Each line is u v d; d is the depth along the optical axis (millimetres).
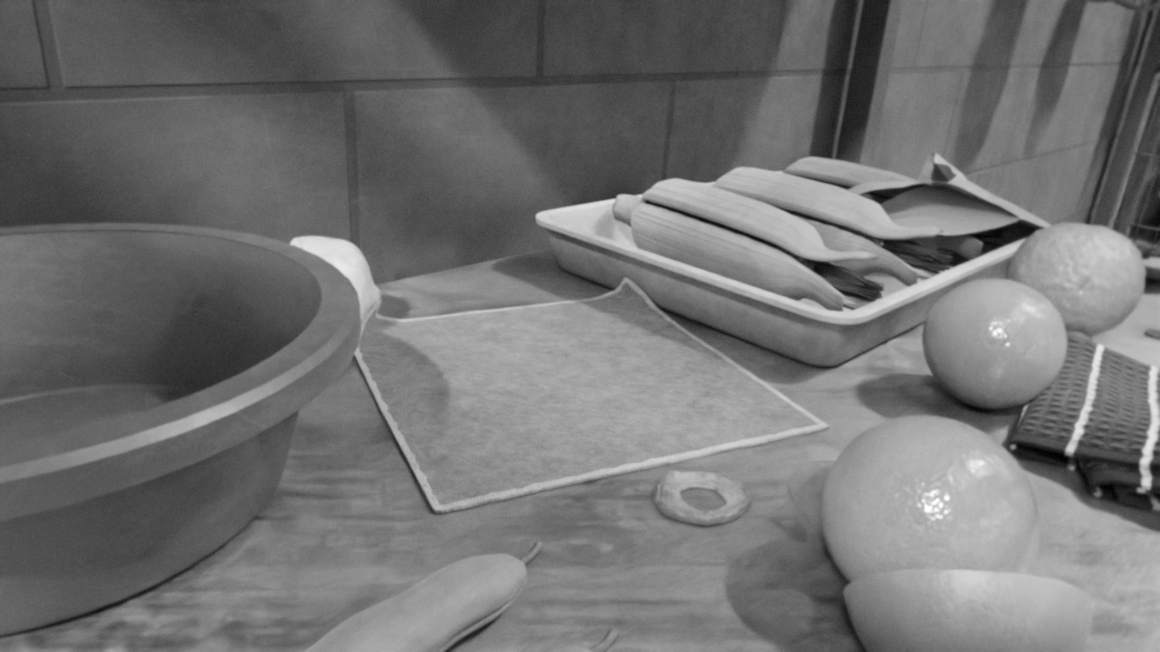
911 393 504
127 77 530
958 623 240
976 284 473
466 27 697
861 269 663
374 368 487
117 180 545
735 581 329
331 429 421
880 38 1087
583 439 422
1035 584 238
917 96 1341
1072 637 240
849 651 296
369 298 517
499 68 735
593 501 375
